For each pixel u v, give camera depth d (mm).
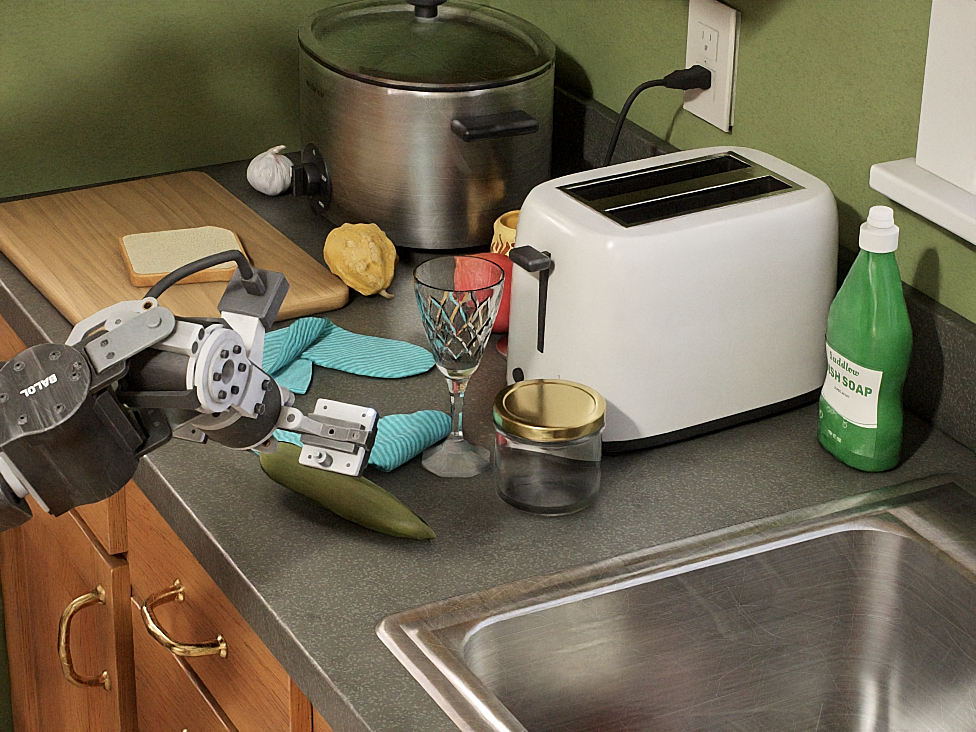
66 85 2367
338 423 1517
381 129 2192
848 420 1853
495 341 2078
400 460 1844
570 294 1837
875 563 1788
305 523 1770
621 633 1707
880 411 1837
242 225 2271
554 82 2432
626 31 2309
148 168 2447
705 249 1835
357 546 1740
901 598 1787
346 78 2202
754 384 1916
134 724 2194
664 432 1882
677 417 1883
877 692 1823
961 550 1746
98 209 2302
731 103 2155
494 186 2221
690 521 1784
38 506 2310
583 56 2397
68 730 2378
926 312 1917
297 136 2517
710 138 2206
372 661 1596
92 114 2393
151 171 2450
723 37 2129
